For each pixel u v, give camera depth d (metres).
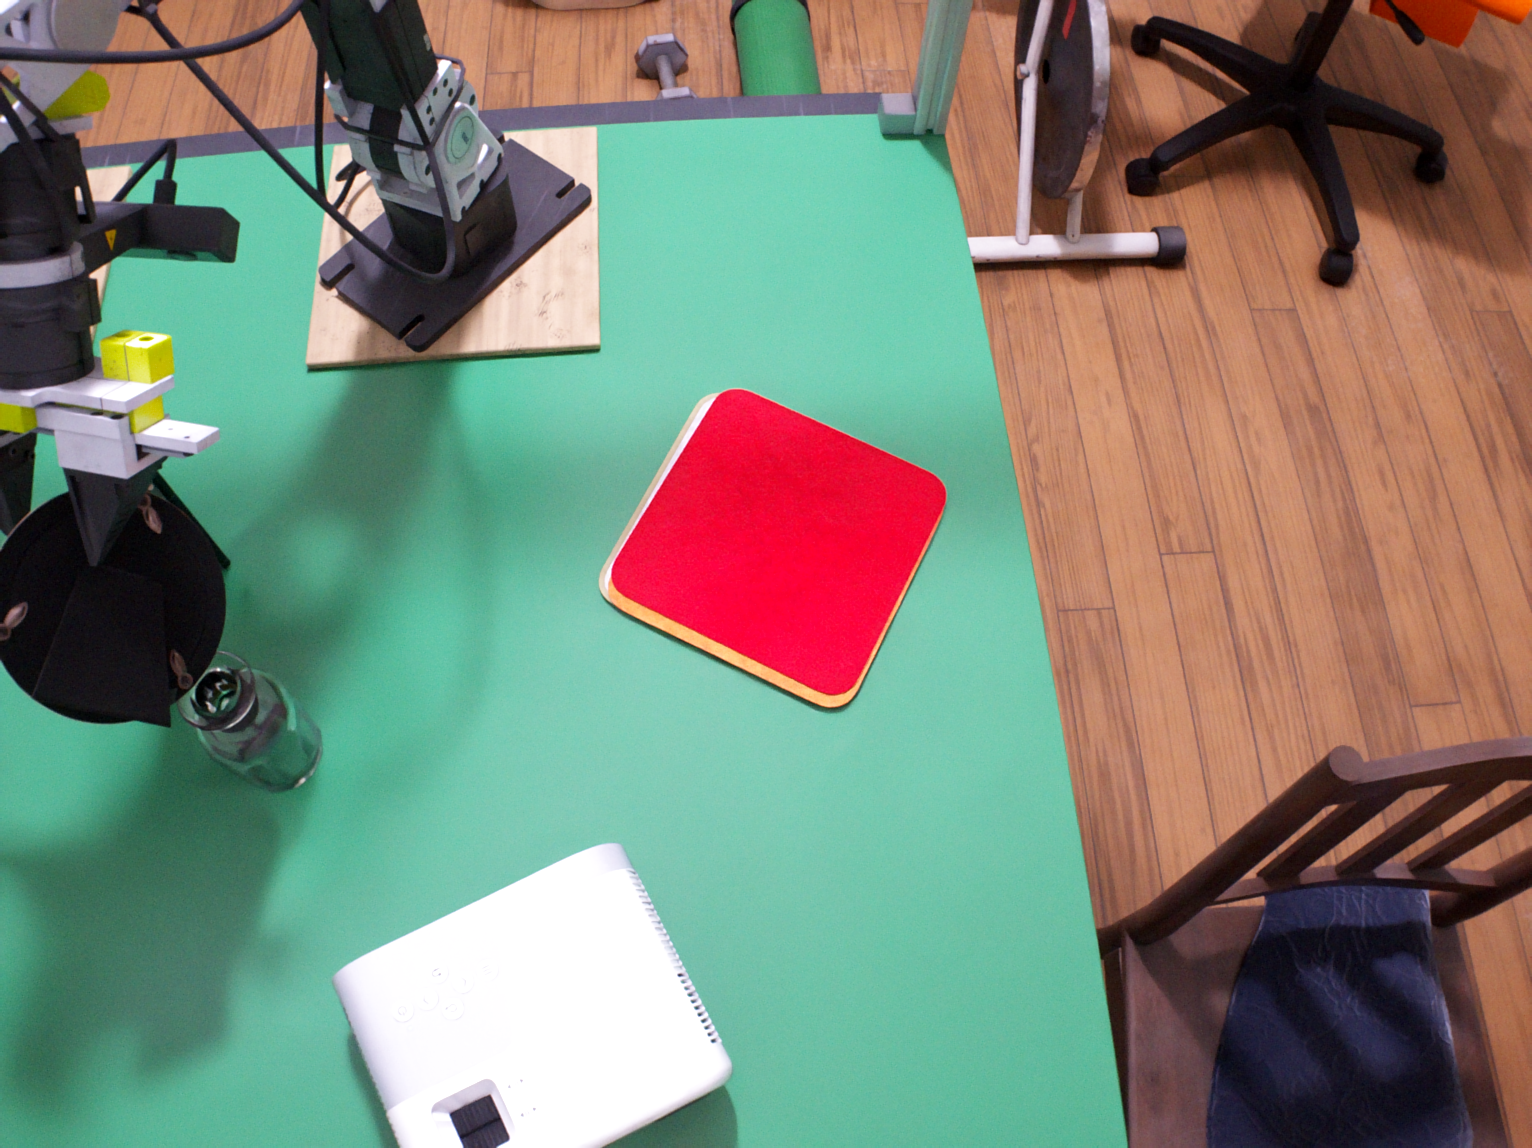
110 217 0.627
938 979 0.776
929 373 0.975
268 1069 0.738
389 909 0.785
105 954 0.763
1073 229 2.017
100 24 0.500
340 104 0.822
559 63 2.256
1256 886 1.055
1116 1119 0.739
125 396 0.556
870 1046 0.757
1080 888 0.804
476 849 0.804
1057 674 1.758
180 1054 0.738
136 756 0.822
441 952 0.693
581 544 0.902
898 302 1.004
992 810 0.825
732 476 0.920
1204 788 1.689
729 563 0.890
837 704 0.849
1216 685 1.756
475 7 2.323
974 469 0.938
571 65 2.255
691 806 0.822
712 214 1.039
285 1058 0.741
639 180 1.054
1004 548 0.910
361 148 0.853
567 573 0.892
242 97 2.211
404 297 0.971
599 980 0.690
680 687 0.857
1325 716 1.739
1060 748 0.845
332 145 1.067
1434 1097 1.069
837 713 0.852
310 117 2.189
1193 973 1.147
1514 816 0.937
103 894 0.780
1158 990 1.139
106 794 0.810
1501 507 1.901
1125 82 2.282
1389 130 2.118
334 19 0.743
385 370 0.963
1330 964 1.141
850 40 2.303
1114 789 1.686
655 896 0.795
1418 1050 1.088
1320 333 2.037
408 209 0.928
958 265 1.023
